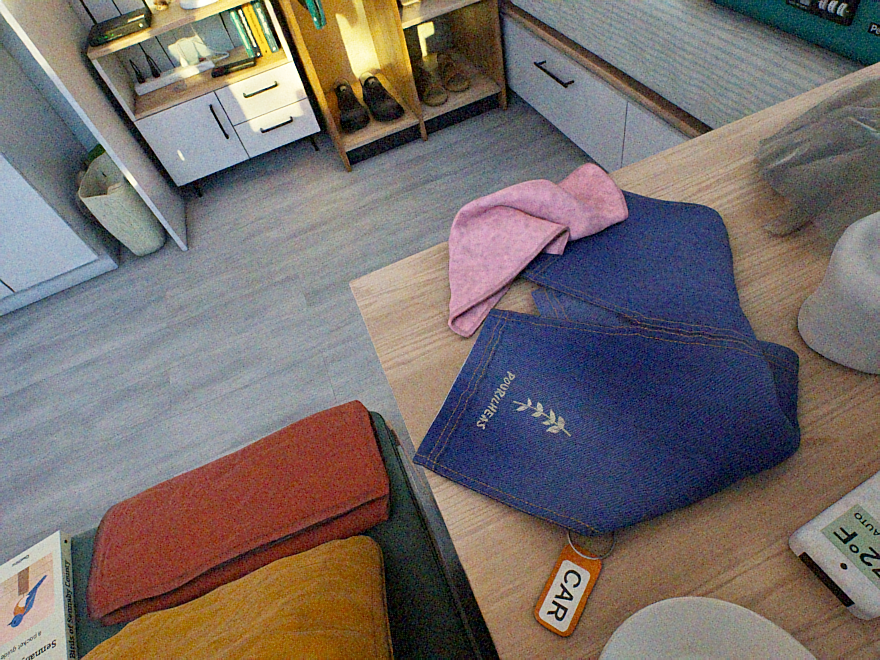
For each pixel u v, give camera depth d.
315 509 0.670
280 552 0.652
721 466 0.282
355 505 0.665
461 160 1.920
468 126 2.054
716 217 0.407
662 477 0.288
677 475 0.286
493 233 0.431
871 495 0.261
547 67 1.690
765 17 0.980
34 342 1.752
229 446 1.337
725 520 0.284
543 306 0.391
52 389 1.593
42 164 1.681
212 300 1.704
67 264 1.775
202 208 2.062
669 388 0.316
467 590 0.949
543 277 0.412
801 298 0.362
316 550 0.618
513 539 0.300
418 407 0.368
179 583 0.646
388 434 0.782
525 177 1.785
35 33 1.371
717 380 0.299
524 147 1.894
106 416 1.482
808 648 0.243
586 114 1.584
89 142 2.057
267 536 0.657
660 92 1.267
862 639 0.240
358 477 0.690
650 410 0.317
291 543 0.656
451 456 0.336
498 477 0.320
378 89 2.006
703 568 0.272
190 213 2.057
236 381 1.468
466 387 0.366
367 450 0.712
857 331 0.301
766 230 0.406
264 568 0.597
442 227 1.706
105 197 1.713
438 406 0.365
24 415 1.548
